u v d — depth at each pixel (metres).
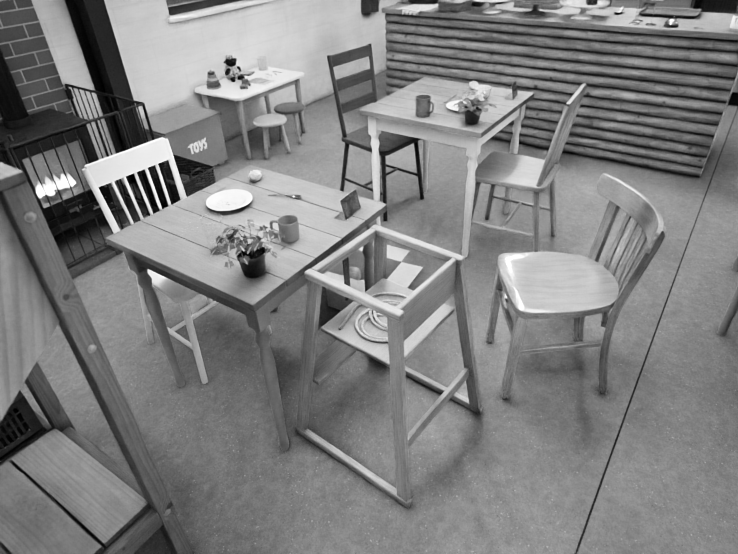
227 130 4.538
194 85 4.130
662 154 3.715
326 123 4.826
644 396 2.122
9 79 2.813
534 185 2.665
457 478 1.852
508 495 1.794
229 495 1.829
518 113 2.959
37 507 1.470
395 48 4.464
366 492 1.820
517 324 1.902
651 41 3.420
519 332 1.925
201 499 1.821
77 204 2.838
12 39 3.031
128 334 2.535
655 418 2.033
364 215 1.882
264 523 1.743
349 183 3.796
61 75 3.314
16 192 0.914
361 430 2.031
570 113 2.550
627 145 3.823
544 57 3.840
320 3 5.006
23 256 0.983
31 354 1.053
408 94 3.008
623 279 1.917
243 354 2.395
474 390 2.000
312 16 4.970
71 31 3.286
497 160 2.929
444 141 2.670
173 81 3.969
